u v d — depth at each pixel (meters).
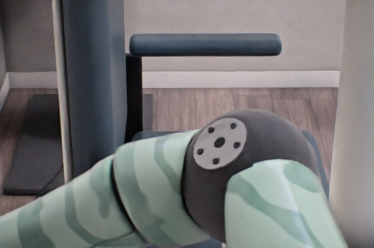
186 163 0.459
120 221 0.482
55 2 1.546
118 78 1.791
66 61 1.580
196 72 3.611
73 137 1.640
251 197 0.420
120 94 1.851
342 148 1.063
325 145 3.218
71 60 1.562
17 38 3.542
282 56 3.590
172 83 3.633
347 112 1.038
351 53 1.006
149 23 3.518
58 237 0.496
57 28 1.568
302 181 0.429
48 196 0.511
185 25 3.524
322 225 0.410
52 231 0.497
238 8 3.493
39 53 3.573
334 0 3.482
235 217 0.419
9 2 3.472
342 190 1.084
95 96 1.587
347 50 1.012
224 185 0.437
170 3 3.481
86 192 0.491
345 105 1.038
